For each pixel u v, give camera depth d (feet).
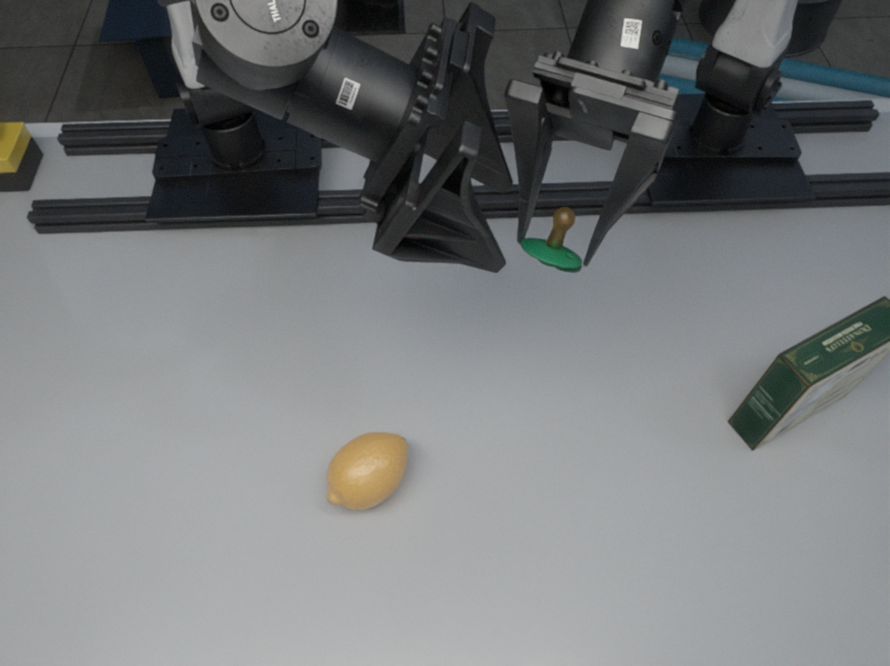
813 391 1.958
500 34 8.417
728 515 2.120
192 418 2.295
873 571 2.029
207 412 2.308
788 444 2.252
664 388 2.365
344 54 1.178
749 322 2.518
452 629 1.937
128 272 2.634
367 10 8.681
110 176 2.918
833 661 1.895
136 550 2.055
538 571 2.026
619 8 1.308
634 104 1.229
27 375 2.384
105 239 2.725
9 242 2.715
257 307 2.546
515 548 2.062
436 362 2.419
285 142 2.816
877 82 7.369
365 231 2.754
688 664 1.890
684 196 2.702
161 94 7.672
